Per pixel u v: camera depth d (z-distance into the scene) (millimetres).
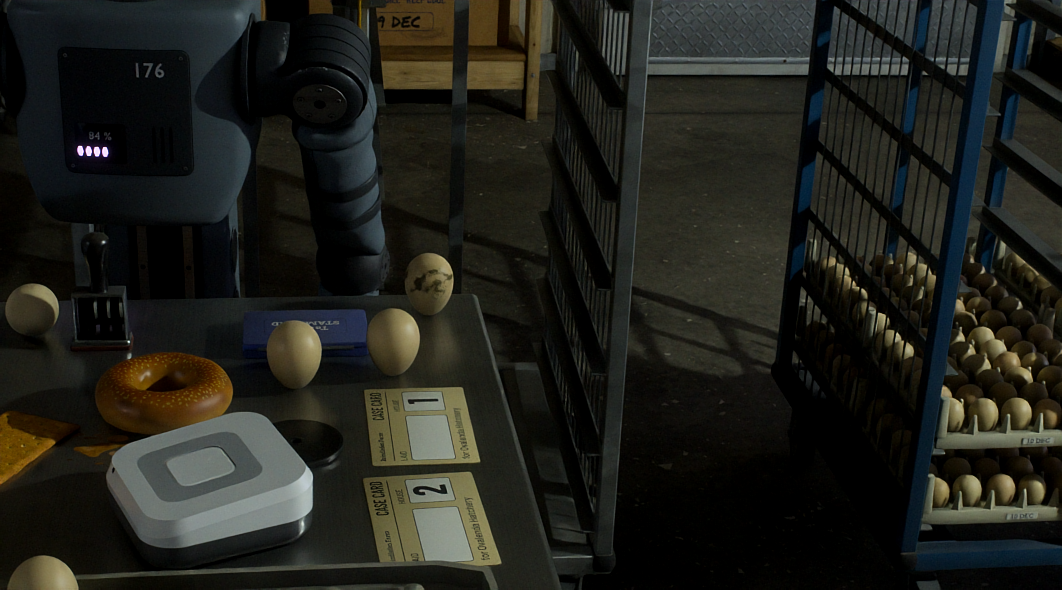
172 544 1024
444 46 4933
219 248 1782
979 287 2759
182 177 1573
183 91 1538
